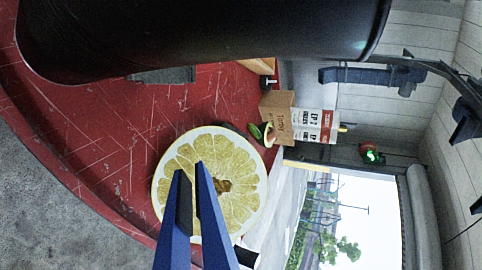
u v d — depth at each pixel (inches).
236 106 16.19
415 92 116.45
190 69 9.94
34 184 20.10
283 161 185.55
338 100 157.91
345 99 153.91
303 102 176.75
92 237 29.14
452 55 82.94
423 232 81.61
